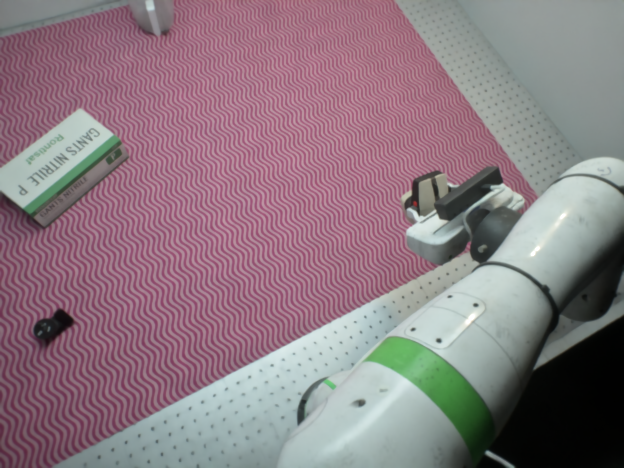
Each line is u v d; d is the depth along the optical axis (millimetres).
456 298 435
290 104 1222
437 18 1400
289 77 1255
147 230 1049
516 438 1780
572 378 1892
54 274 990
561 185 548
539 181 1219
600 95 1139
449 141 1234
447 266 1099
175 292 1004
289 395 952
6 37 1201
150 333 966
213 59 1249
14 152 1085
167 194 1088
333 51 1306
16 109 1127
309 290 1038
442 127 1249
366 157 1187
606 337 1975
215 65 1243
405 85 1289
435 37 1370
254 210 1097
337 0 1381
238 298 1014
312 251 1074
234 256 1049
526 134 1272
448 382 369
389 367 384
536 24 1218
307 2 1365
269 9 1338
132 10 1193
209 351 966
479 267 494
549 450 1778
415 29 1372
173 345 962
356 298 1043
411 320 432
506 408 389
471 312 414
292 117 1208
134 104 1169
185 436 903
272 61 1269
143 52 1232
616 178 535
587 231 490
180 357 955
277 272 1046
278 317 1008
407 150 1209
